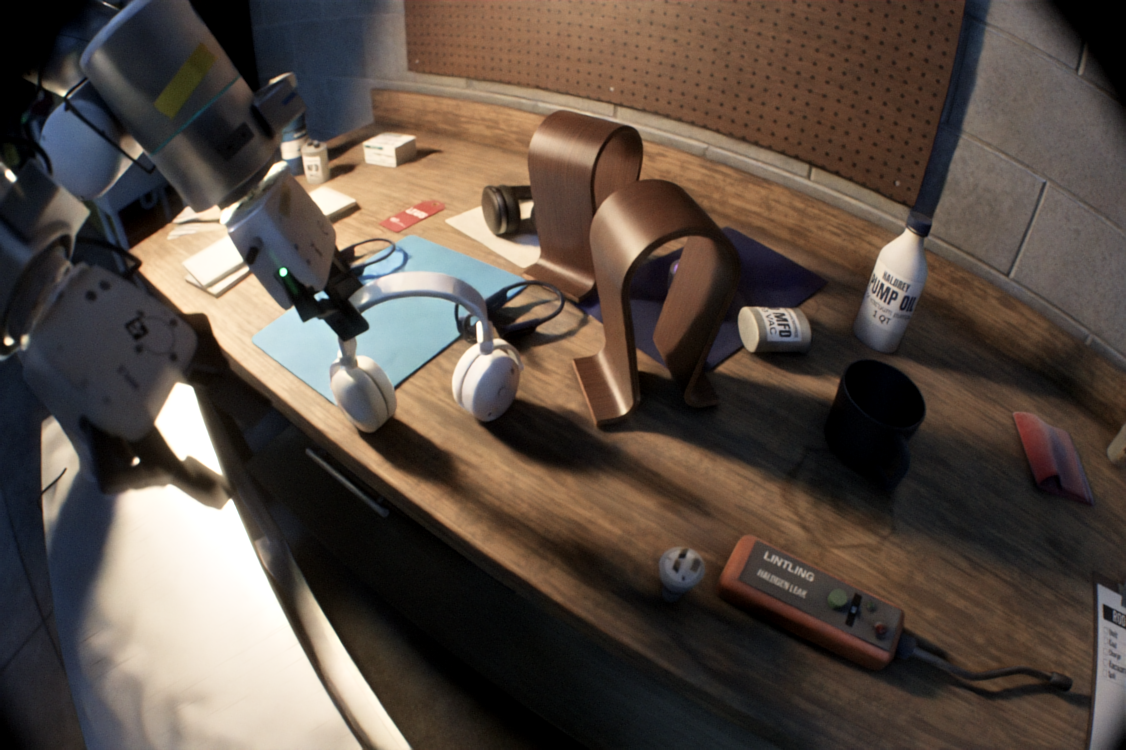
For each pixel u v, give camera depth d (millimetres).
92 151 296
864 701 435
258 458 1483
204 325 345
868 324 759
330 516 1372
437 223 970
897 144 742
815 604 469
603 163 782
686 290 630
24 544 1376
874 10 616
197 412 799
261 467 1463
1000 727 392
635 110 1025
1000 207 698
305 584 1302
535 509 580
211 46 297
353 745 497
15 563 1315
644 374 718
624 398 657
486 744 1192
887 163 774
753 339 725
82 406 236
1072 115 509
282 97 357
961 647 461
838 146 811
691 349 628
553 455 627
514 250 906
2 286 189
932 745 395
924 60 619
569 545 553
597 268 601
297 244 424
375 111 1377
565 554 546
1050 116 541
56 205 211
